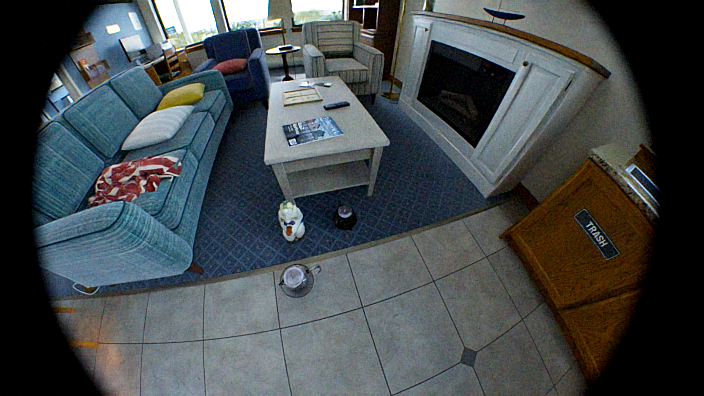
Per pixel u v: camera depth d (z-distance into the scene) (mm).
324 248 987
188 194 828
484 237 1021
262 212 1127
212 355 627
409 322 754
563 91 570
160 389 485
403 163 1433
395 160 1454
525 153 869
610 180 396
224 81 1495
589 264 489
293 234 903
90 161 602
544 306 728
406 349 682
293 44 3009
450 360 638
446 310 778
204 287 819
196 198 927
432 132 1634
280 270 904
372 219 1106
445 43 1172
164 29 2077
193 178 898
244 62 1713
